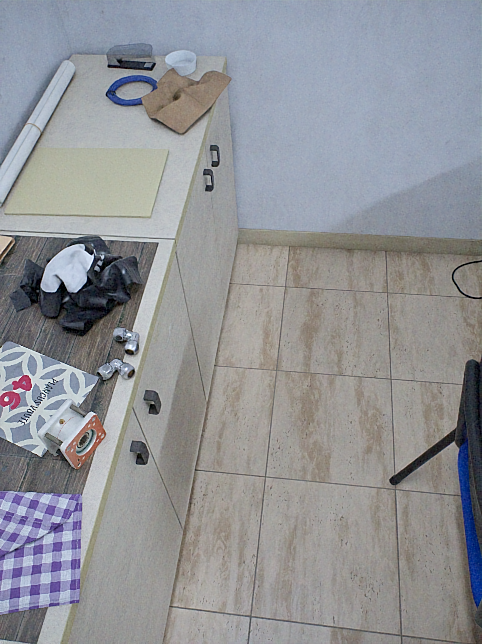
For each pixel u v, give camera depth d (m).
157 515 1.168
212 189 1.428
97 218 1.196
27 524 0.787
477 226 1.987
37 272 1.028
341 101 1.680
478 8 1.437
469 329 1.882
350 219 2.032
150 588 1.151
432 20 1.472
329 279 2.049
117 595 0.935
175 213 1.194
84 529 0.794
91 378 0.943
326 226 2.072
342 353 1.848
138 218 1.190
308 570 1.444
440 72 1.577
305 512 1.536
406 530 1.493
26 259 1.035
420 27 1.490
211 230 1.559
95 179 1.269
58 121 1.430
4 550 0.767
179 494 1.371
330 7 1.478
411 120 1.701
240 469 1.620
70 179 1.274
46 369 0.960
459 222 1.983
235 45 1.587
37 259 1.126
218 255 1.704
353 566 1.445
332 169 1.874
